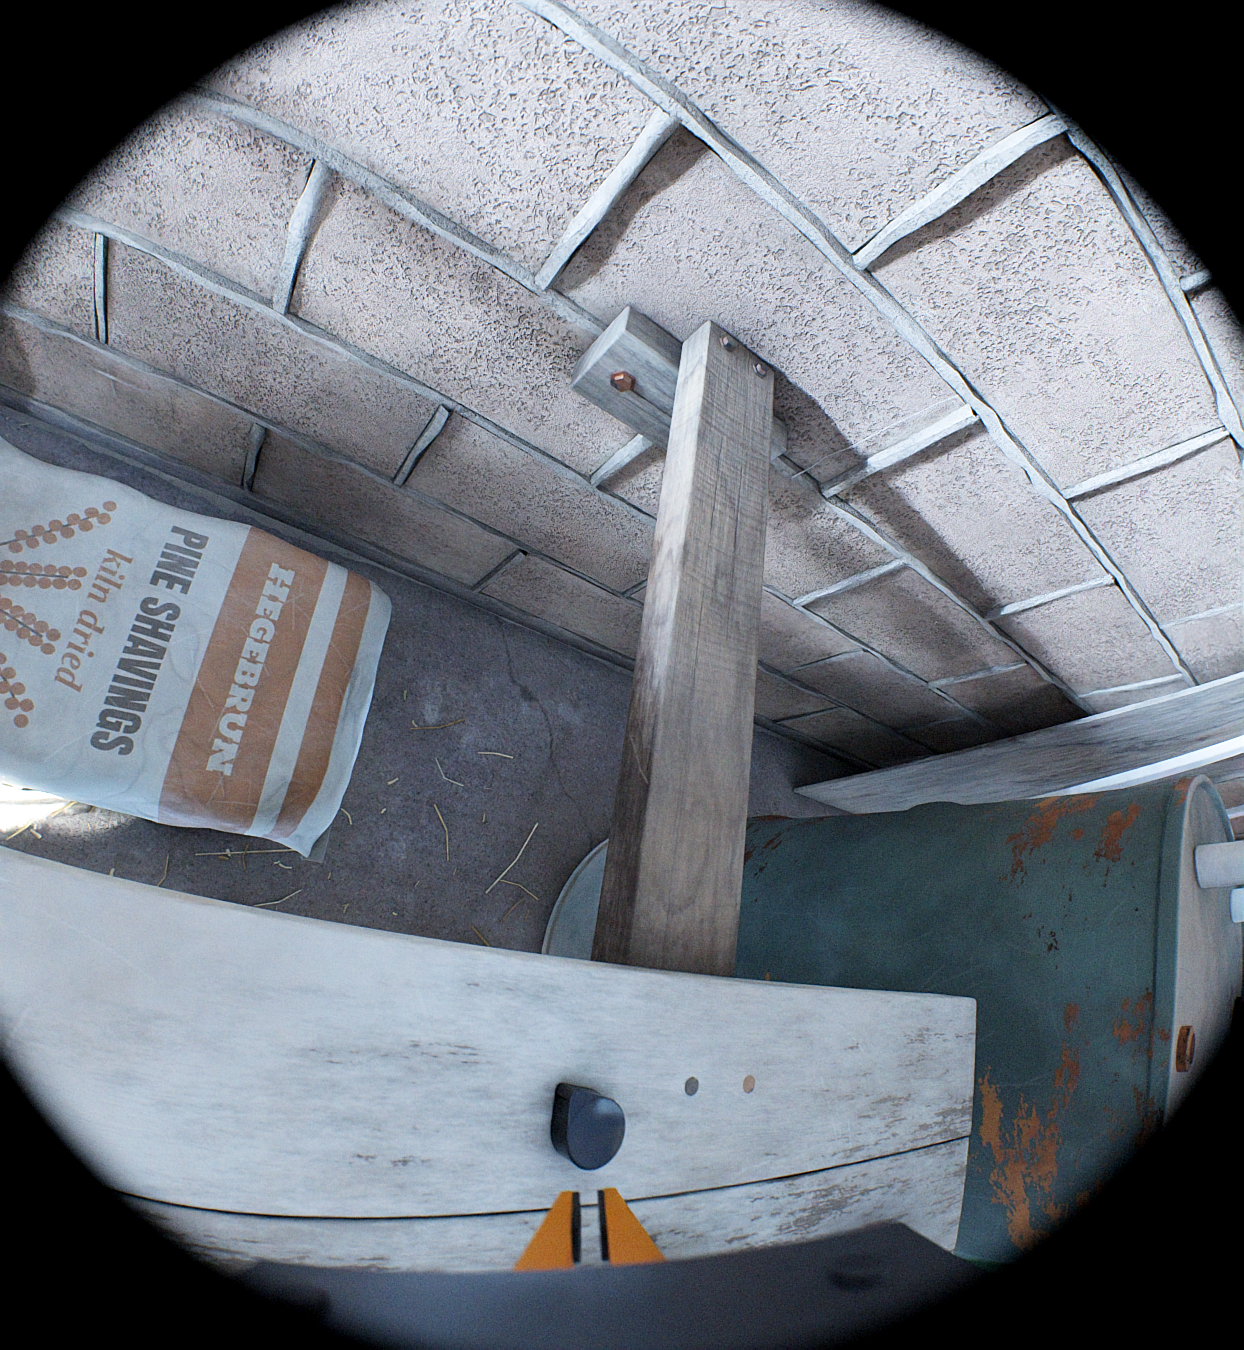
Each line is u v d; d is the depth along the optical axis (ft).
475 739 3.725
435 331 2.051
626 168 1.460
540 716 4.019
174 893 0.733
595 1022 0.954
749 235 1.599
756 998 1.153
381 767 3.372
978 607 3.074
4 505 1.970
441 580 3.696
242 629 2.393
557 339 2.020
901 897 2.122
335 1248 0.671
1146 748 3.802
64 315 2.082
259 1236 0.627
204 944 0.689
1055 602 2.896
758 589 1.656
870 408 2.073
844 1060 1.252
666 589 1.509
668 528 1.604
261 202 1.656
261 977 0.715
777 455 2.171
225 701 2.300
